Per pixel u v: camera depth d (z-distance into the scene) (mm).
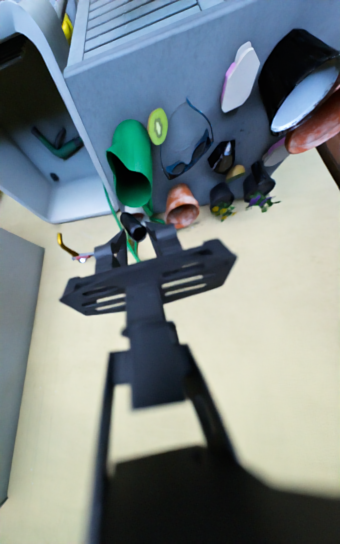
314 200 512
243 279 490
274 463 361
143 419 442
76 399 496
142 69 236
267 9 193
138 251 602
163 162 394
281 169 569
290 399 386
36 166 633
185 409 427
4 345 492
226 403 411
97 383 496
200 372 62
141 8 251
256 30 208
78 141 530
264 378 409
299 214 509
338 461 340
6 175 510
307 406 376
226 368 433
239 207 563
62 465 453
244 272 495
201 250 90
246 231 532
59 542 405
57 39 293
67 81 244
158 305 77
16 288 551
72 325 574
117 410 462
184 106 284
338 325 407
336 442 349
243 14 195
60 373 532
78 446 458
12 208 855
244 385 414
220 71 243
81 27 282
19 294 561
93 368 513
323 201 504
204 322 479
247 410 398
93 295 98
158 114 276
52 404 508
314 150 562
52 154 589
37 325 606
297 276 460
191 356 70
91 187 690
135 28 237
